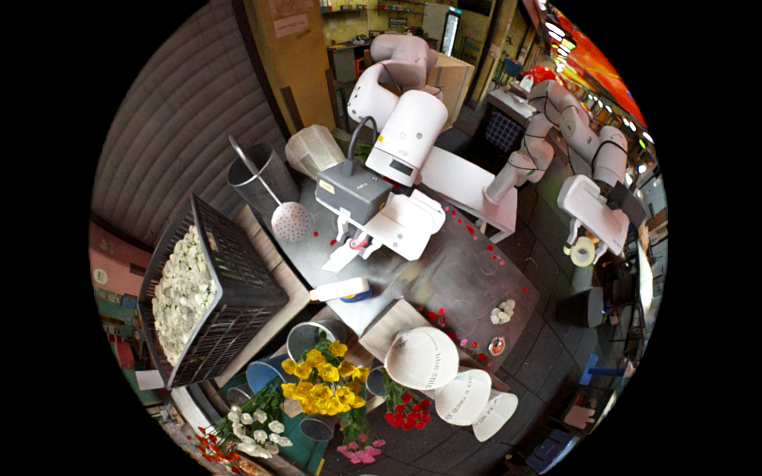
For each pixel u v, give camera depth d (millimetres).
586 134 133
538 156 474
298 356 431
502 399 219
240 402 341
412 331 349
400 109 192
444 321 453
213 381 368
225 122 438
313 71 447
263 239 560
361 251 293
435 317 459
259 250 546
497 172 1371
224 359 343
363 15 1381
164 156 273
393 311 345
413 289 490
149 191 268
